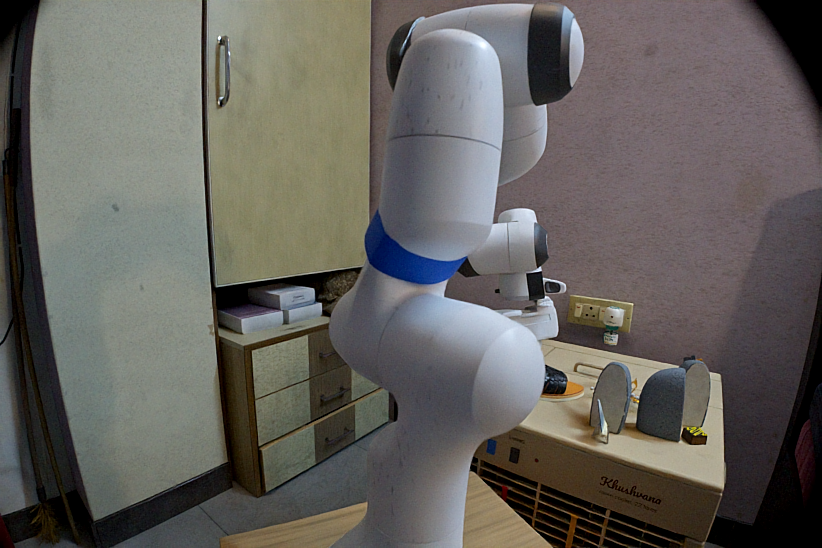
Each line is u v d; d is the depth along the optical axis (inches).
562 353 41.82
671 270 41.35
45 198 32.73
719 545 40.34
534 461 27.25
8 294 36.55
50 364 37.88
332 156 58.37
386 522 15.91
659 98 39.29
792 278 34.17
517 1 46.63
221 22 42.49
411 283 15.77
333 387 58.50
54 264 34.12
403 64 13.97
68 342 35.86
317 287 77.37
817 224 31.97
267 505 49.27
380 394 66.36
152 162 39.71
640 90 40.30
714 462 22.27
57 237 34.01
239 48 44.78
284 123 51.31
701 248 39.19
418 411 13.44
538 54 14.43
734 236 37.08
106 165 36.36
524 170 22.84
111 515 40.13
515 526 23.54
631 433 26.10
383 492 15.73
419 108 13.12
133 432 41.76
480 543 22.27
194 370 46.64
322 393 56.93
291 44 50.06
